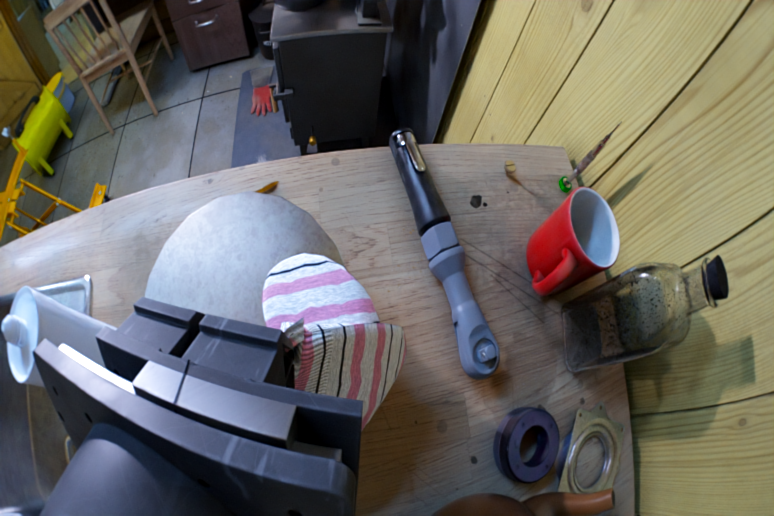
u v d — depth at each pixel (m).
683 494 0.208
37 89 1.097
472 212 0.368
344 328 0.182
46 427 0.300
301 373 0.166
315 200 0.345
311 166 0.356
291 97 0.984
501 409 0.305
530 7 0.449
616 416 0.316
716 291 0.145
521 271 0.355
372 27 0.822
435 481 0.276
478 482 0.279
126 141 1.289
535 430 0.289
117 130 1.301
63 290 0.254
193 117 1.382
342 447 0.062
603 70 0.331
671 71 0.219
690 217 0.234
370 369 0.204
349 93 1.063
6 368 0.243
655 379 0.293
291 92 0.968
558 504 0.215
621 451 0.302
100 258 0.282
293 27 0.788
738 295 0.169
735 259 0.173
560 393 0.317
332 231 0.337
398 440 0.284
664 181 0.267
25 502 0.173
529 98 0.522
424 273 0.337
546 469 0.261
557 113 0.453
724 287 0.142
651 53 0.241
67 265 0.268
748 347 0.151
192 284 0.213
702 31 0.156
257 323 0.213
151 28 1.472
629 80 0.289
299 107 1.065
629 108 0.302
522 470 0.259
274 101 1.039
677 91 0.219
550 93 0.460
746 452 0.127
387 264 0.335
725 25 0.122
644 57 0.254
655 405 0.288
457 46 0.712
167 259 0.215
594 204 0.299
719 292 0.142
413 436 0.287
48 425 0.304
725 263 0.187
